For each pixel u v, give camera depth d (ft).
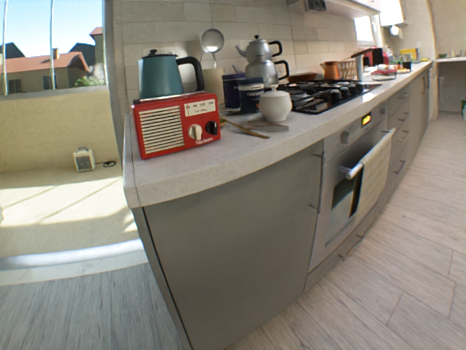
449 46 5.749
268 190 1.166
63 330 1.096
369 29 6.924
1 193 3.810
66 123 6.584
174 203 0.904
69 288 1.709
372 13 4.304
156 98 1.186
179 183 0.825
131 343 1.118
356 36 5.441
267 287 1.179
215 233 0.991
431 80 5.331
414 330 0.725
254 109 1.881
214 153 1.057
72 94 6.762
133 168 0.920
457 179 2.381
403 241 1.809
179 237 0.898
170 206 0.893
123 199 4.557
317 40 4.406
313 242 1.436
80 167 6.080
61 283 1.757
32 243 2.410
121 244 2.884
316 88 2.601
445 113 5.749
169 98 1.237
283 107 1.475
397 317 0.909
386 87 2.075
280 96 1.491
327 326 1.113
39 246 2.389
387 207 2.682
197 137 1.124
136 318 1.448
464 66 5.152
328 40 4.625
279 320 1.339
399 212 2.416
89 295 1.675
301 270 1.378
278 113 1.482
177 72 1.840
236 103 2.245
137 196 0.743
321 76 4.405
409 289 1.121
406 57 3.198
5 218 2.868
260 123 1.473
